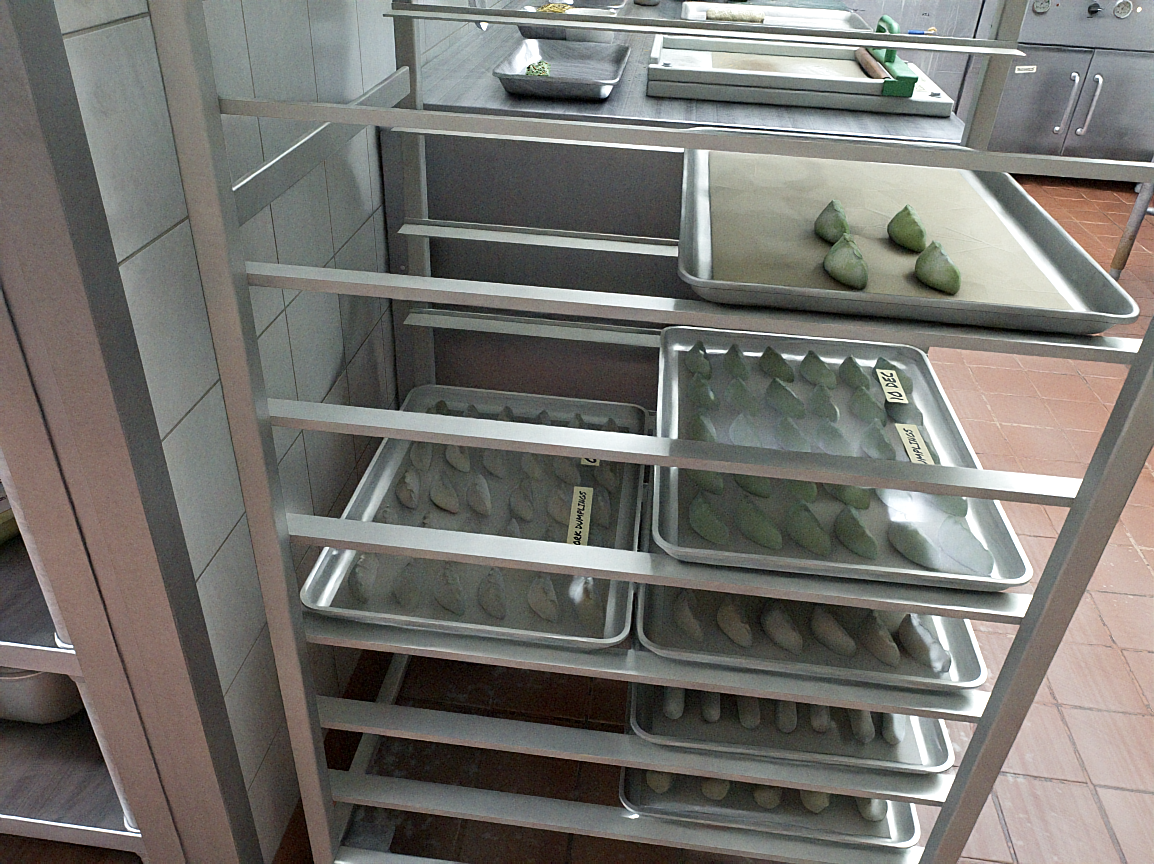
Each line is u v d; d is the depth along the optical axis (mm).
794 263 736
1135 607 1730
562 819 999
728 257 739
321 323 1052
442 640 881
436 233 1121
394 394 1388
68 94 570
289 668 862
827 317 662
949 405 1012
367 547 801
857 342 1138
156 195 685
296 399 1000
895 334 633
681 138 579
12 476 704
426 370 1262
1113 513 660
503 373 1350
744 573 795
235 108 604
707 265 734
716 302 676
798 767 922
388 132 1178
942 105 1190
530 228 1130
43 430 676
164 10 551
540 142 1036
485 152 1176
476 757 1382
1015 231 834
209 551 829
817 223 784
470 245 1247
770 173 947
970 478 714
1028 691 763
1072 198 3945
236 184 660
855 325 636
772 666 842
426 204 1150
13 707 1125
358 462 1244
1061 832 1314
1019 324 648
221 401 823
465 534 824
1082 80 3772
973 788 836
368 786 1024
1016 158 561
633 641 1197
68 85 569
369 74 1131
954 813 859
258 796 1005
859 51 1372
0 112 546
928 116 1201
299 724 906
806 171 957
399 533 822
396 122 596
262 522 766
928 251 708
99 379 644
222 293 652
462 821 1291
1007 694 769
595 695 1493
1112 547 1883
